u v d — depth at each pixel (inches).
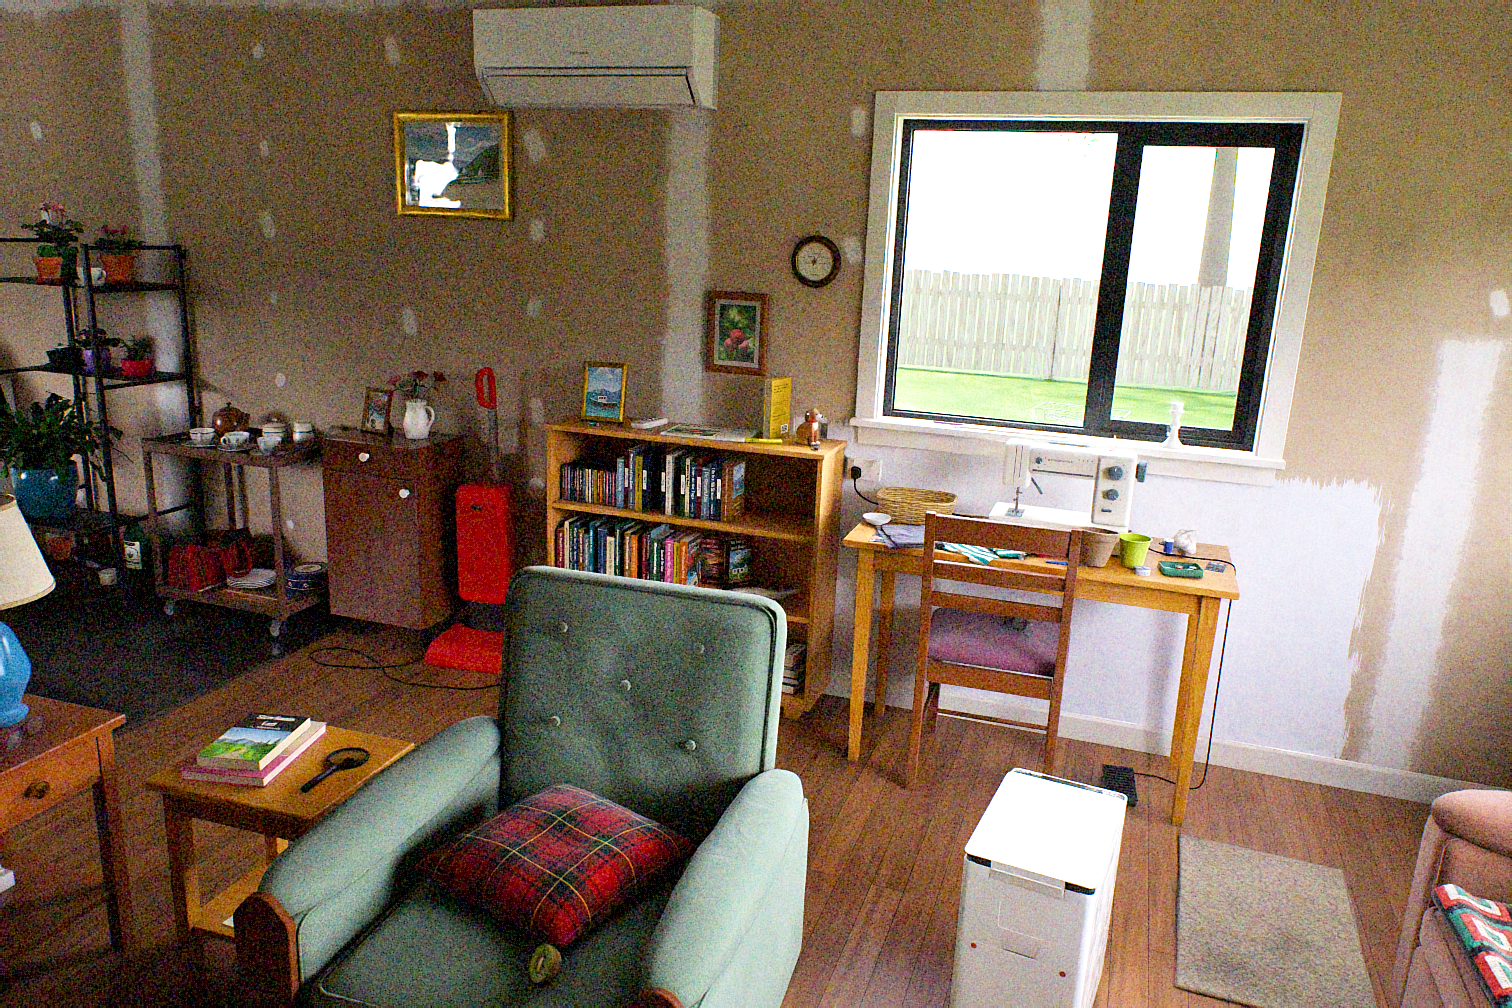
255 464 158.08
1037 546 116.86
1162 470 132.88
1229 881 112.99
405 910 75.30
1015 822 87.85
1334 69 118.20
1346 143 119.36
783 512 150.45
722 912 66.95
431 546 160.85
